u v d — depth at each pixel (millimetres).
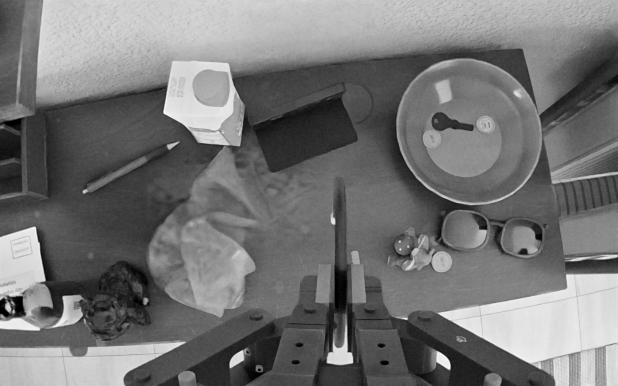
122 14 477
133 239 622
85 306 522
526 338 1350
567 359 1323
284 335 156
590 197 1027
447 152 621
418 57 646
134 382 139
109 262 619
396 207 618
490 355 150
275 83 646
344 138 631
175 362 149
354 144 631
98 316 520
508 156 610
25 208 633
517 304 1366
